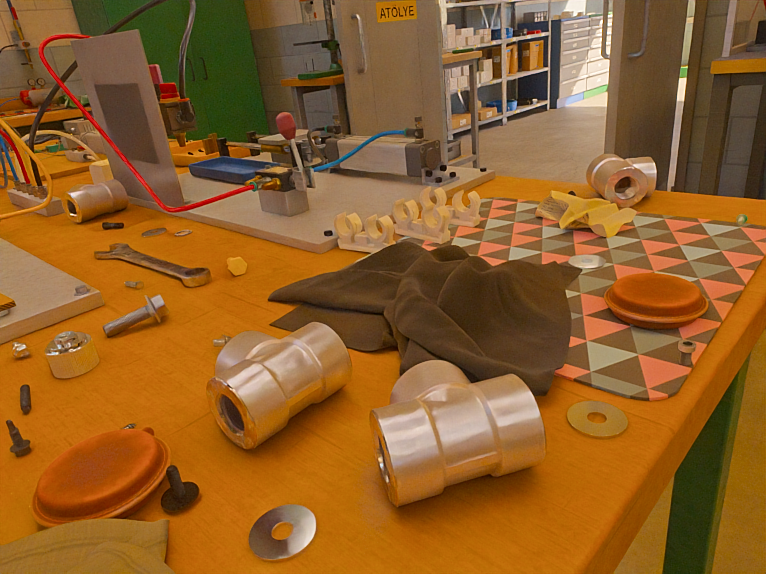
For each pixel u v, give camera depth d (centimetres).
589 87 746.5
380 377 38.0
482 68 604.3
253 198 81.6
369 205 72.0
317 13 384.3
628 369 35.5
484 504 27.1
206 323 48.3
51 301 52.5
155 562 24.9
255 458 31.8
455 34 569.8
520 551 24.6
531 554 24.4
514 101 647.7
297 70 419.0
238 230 71.1
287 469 30.7
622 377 34.8
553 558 24.1
